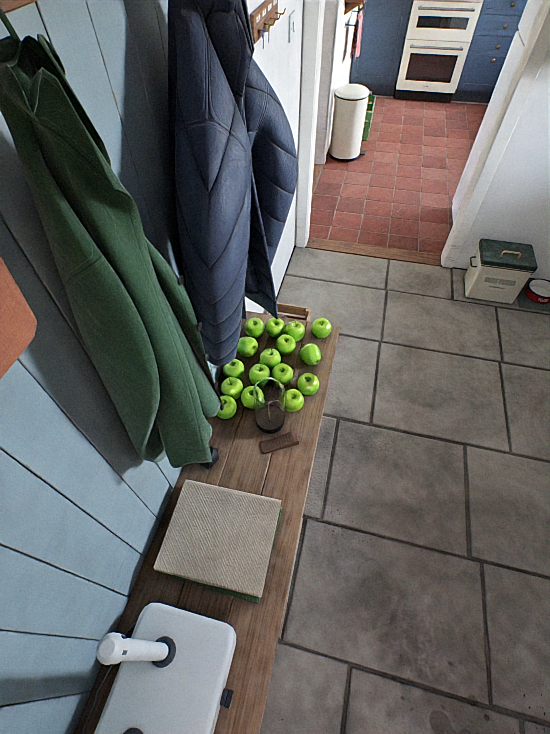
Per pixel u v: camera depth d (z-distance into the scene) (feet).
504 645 4.390
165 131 2.568
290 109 6.054
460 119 12.744
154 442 2.818
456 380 6.562
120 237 1.629
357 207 9.747
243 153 2.323
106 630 3.093
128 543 3.193
